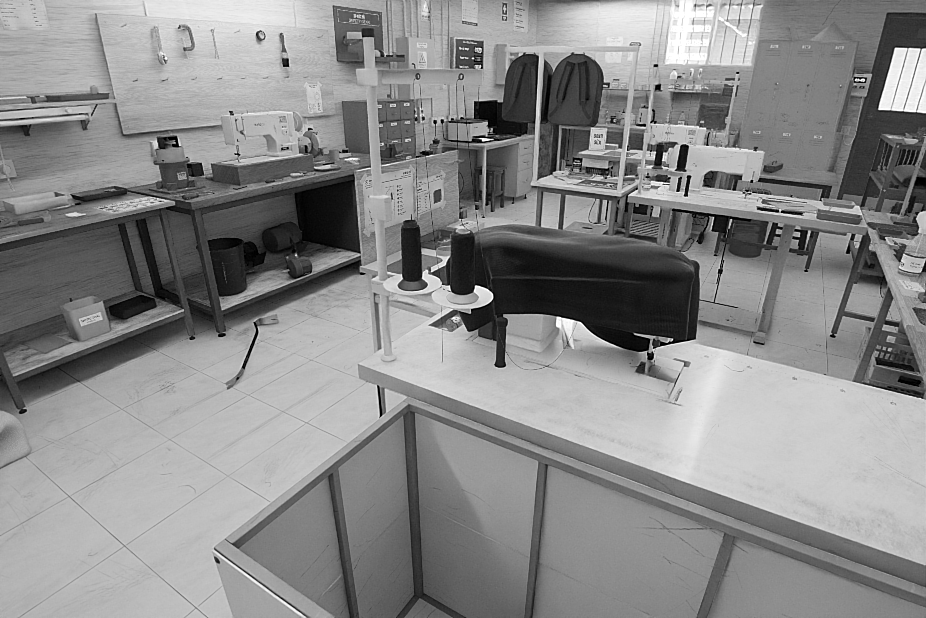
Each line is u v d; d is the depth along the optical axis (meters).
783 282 3.872
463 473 1.163
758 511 0.836
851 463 0.929
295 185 3.169
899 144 3.428
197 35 3.071
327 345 2.913
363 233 1.945
